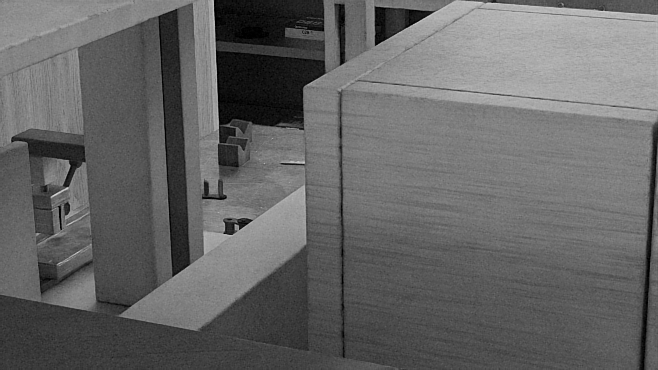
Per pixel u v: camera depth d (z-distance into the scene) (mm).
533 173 1320
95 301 1764
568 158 1301
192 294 1522
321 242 1437
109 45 1642
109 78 1656
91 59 1658
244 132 2688
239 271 1580
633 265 1306
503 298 1371
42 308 846
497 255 1360
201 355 783
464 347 1405
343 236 1425
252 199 2405
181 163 1737
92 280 1828
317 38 5288
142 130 1658
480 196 1349
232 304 1498
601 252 1315
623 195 1290
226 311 1487
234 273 1575
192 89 1740
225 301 1503
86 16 1045
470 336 1398
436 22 1650
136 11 1103
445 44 1547
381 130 1371
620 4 4355
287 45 5221
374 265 1419
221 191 2408
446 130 1343
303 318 1670
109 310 1738
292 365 769
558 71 1430
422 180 1369
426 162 1362
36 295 1483
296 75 5721
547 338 1364
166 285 1546
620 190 1289
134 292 1734
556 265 1338
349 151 1393
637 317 1319
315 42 5259
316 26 5283
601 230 1308
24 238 1451
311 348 1480
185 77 1721
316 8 5596
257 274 1571
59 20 1034
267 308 1577
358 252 1423
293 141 2713
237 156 2563
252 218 2318
